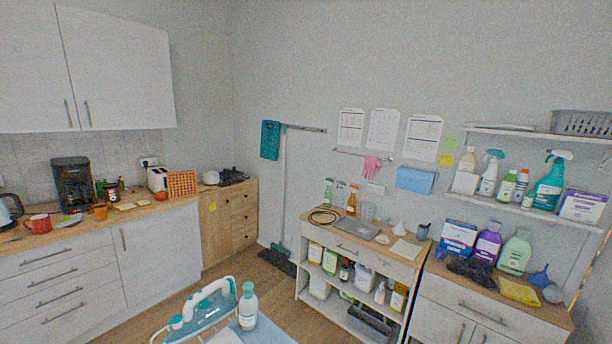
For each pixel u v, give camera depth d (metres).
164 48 1.721
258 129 2.476
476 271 1.219
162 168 2.009
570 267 1.195
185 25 2.088
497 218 1.347
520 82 1.176
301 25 1.901
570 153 1.050
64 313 1.379
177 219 1.853
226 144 2.720
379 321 1.719
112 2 1.674
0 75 1.173
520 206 1.135
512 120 1.224
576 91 1.066
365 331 1.697
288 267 2.483
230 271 2.372
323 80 1.876
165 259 1.850
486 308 1.153
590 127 0.948
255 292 2.128
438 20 1.334
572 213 1.032
